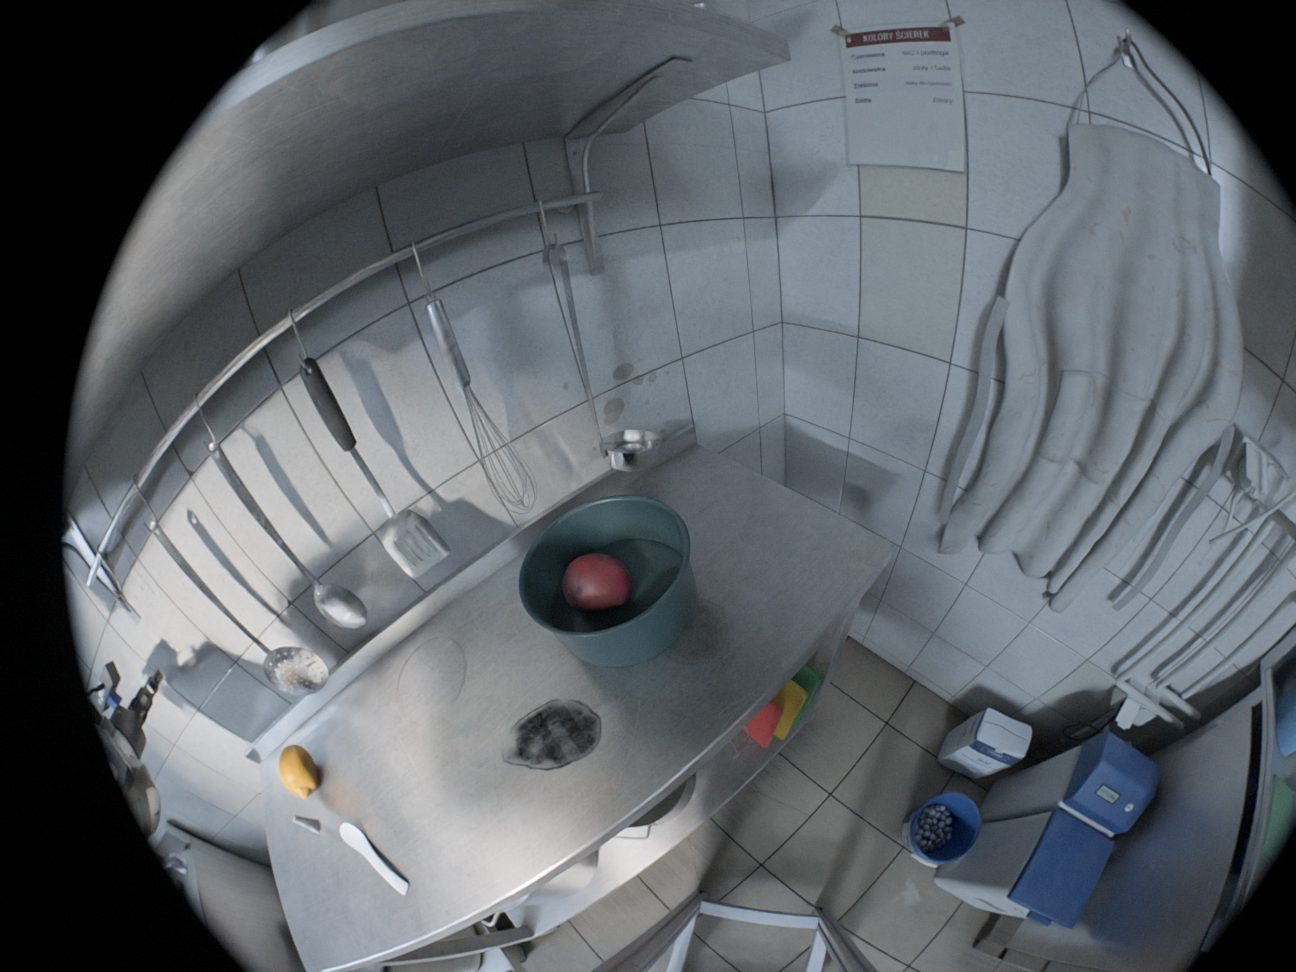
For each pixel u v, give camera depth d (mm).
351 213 179
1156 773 266
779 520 552
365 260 228
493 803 278
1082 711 587
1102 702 525
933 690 1072
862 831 789
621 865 665
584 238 410
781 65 334
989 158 270
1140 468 312
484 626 458
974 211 350
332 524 325
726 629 429
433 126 137
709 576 490
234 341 130
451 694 378
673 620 399
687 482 645
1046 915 221
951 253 426
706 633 428
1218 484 203
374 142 104
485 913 185
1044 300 345
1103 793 329
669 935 358
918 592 919
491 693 381
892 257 507
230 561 195
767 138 487
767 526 546
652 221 464
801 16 220
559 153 311
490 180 279
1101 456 364
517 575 526
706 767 870
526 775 306
